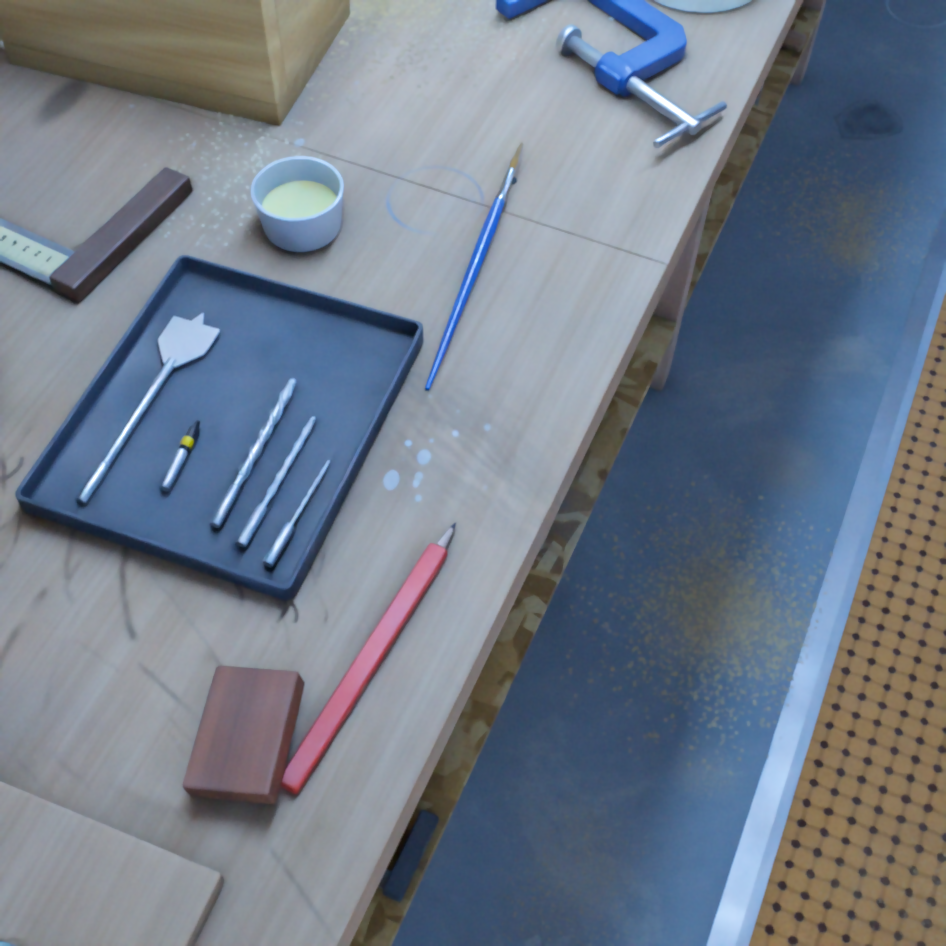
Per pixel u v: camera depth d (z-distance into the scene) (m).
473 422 0.712
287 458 0.687
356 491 0.684
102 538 0.665
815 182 2.130
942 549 1.701
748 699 1.577
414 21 0.928
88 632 0.633
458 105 0.873
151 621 0.637
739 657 1.611
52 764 0.593
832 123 2.219
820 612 1.647
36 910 0.542
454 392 0.725
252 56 0.813
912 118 2.228
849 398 1.859
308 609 0.642
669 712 1.566
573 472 0.725
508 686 1.407
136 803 0.582
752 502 1.750
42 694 0.613
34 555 0.659
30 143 0.846
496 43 0.913
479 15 0.933
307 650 0.628
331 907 0.555
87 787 0.586
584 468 1.581
